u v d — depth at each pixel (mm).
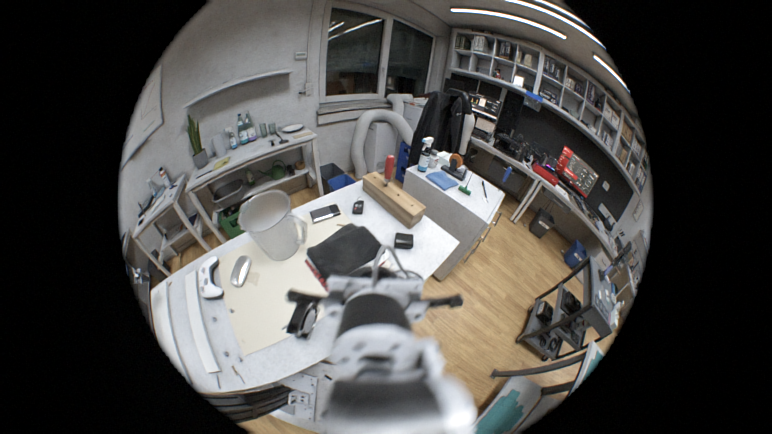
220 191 1035
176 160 557
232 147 965
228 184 1085
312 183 1935
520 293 1051
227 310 243
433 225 596
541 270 1218
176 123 414
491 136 2205
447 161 1029
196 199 665
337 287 141
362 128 1702
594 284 275
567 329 341
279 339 245
